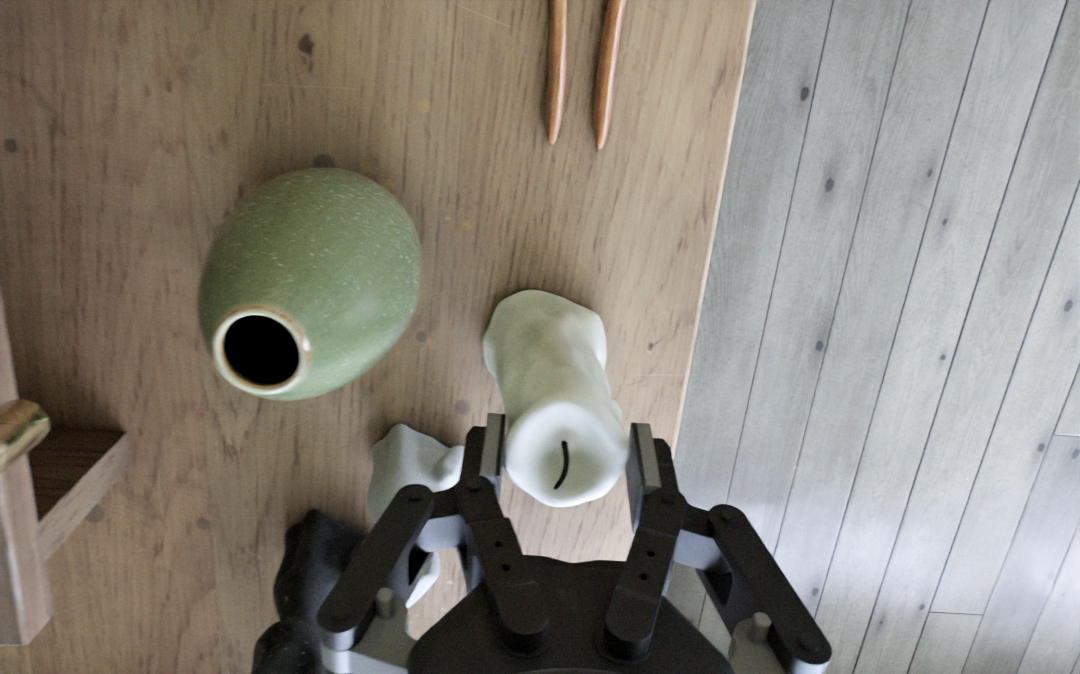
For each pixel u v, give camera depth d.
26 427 0.202
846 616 1.429
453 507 0.240
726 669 0.190
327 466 0.396
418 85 0.330
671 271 0.364
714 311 1.202
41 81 0.325
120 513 0.403
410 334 0.371
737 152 1.114
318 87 0.329
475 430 0.275
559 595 0.207
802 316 1.209
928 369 1.249
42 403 0.379
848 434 1.289
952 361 1.245
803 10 1.047
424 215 0.351
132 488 0.398
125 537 0.408
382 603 0.201
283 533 0.410
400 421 0.388
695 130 0.341
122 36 0.320
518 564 0.208
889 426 1.286
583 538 0.417
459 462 0.372
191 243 0.352
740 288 1.190
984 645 1.465
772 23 1.052
